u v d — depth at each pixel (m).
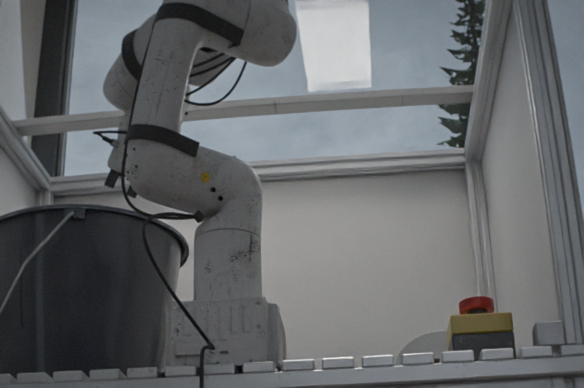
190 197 1.097
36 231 1.254
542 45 1.085
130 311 1.265
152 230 1.308
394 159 1.805
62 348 1.221
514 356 1.022
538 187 1.232
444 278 1.748
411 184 1.811
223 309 1.028
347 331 1.732
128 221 1.281
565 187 1.027
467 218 1.781
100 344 1.234
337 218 1.802
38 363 1.221
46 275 1.238
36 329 1.228
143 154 1.065
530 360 0.972
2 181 1.663
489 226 1.733
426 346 1.387
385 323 1.731
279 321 1.072
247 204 1.120
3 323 1.256
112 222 1.269
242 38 1.114
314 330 1.738
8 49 2.067
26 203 1.786
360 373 0.983
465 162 1.788
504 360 0.975
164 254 1.328
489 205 1.715
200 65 1.231
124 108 1.317
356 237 1.787
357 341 1.725
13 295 1.250
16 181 1.735
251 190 1.130
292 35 1.146
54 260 1.242
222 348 1.016
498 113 1.529
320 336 1.734
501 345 1.027
